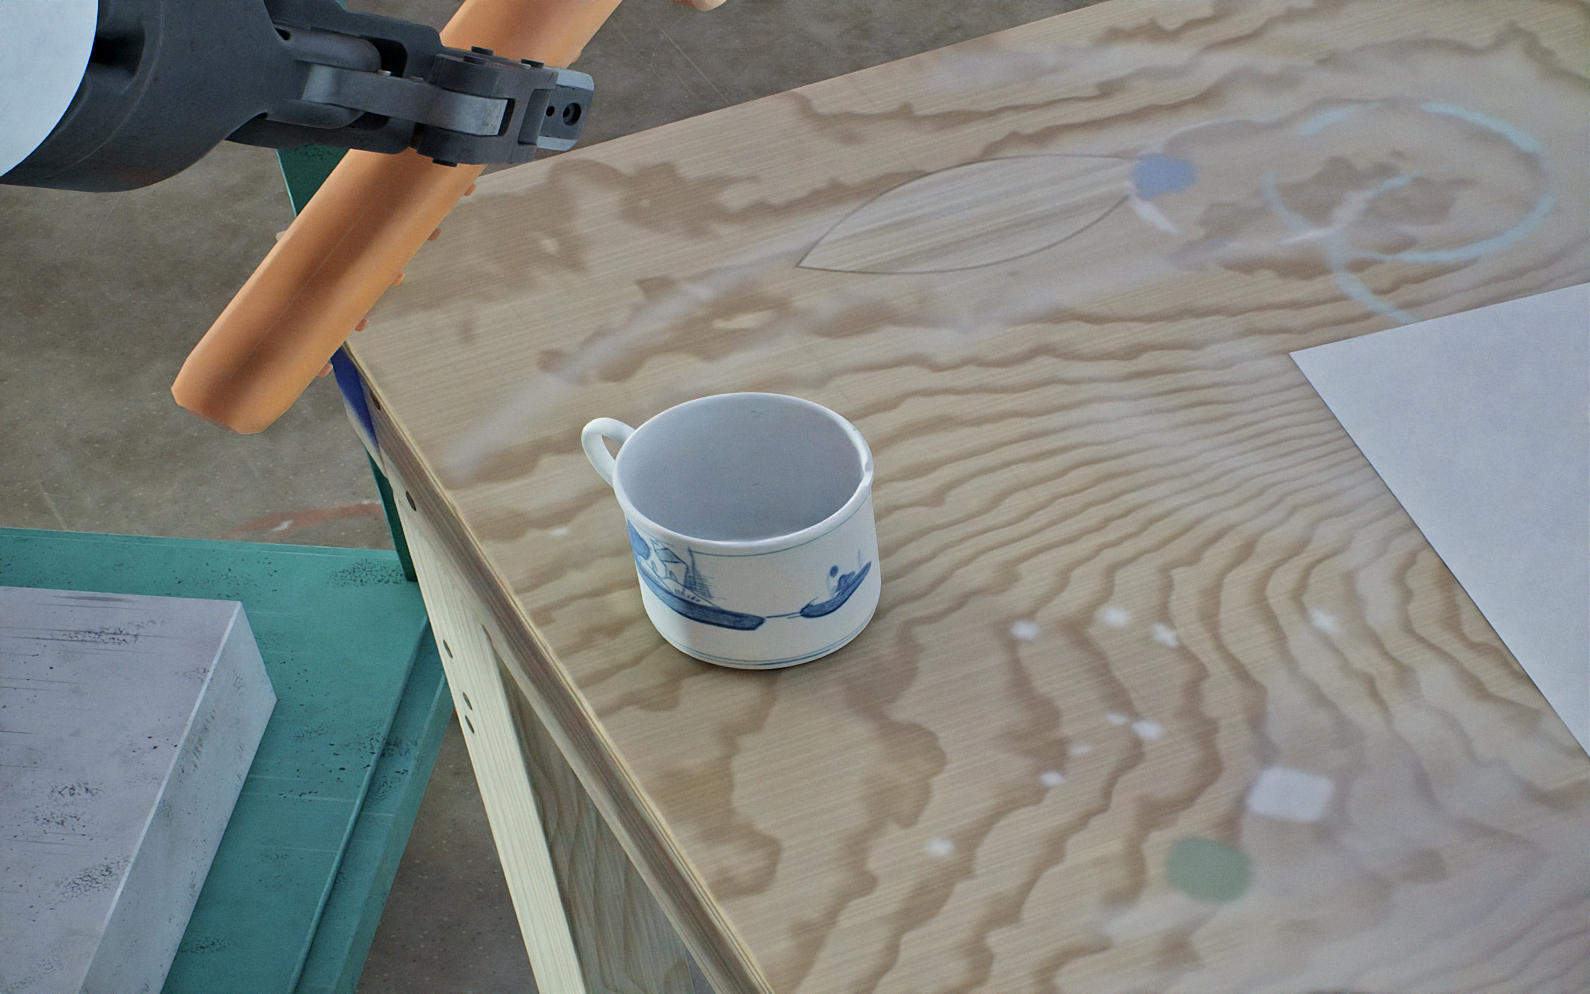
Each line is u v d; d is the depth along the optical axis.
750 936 0.910
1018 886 0.916
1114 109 1.143
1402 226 1.093
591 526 1.021
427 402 1.063
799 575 0.942
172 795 1.799
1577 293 1.066
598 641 0.988
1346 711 0.952
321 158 1.727
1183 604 0.984
